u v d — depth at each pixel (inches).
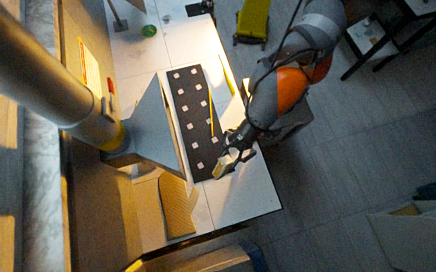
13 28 10.23
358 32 74.67
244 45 87.21
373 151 72.42
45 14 24.62
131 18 51.42
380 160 71.38
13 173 17.46
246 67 83.59
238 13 87.90
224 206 37.10
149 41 49.11
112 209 27.44
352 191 67.93
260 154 40.27
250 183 38.45
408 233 52.64
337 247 62.54
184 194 37.62
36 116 20.30
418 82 81.74
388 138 74.02
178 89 44.76
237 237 35.47
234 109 43.40
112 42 48.95
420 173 69.99
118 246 26.42
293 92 22.46
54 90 13.36
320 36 21.60
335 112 77.26
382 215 59.09
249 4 72.59
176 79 45.58
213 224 36.37
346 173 69.85
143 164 39.34
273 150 72.33
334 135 74.28
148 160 27.52
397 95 79.77
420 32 64.77
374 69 82.37
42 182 18.24
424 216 50.04
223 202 37.32
